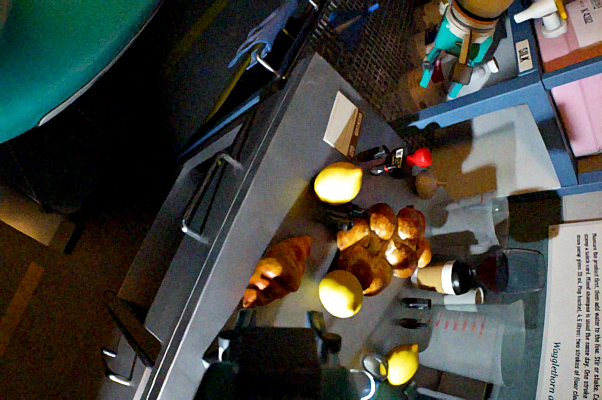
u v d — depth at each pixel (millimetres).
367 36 912
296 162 478
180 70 1315
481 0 313
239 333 202
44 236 811
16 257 863
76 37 247
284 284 391
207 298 368
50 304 907
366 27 910
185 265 477
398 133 695
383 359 486
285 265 392
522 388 522
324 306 441
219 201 511
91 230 1030
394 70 960
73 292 961
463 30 359
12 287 841
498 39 1014
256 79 1543
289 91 519
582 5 463
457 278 527
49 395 846
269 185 443
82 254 1000
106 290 1027
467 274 553
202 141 1037
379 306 548
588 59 396
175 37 1315
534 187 677
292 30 1633
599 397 415
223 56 1456
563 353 494
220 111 1269
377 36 937
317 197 481
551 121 501
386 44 963
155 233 997
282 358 112
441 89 847
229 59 1474
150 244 982
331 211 507
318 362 110
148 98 1216
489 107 536
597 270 517
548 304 563
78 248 994
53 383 862
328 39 792
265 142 470
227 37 1483
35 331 861
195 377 342
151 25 1250
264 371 107
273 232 437
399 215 534
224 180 549
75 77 259
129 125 1036
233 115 853
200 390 120
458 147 933
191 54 1355
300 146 487
